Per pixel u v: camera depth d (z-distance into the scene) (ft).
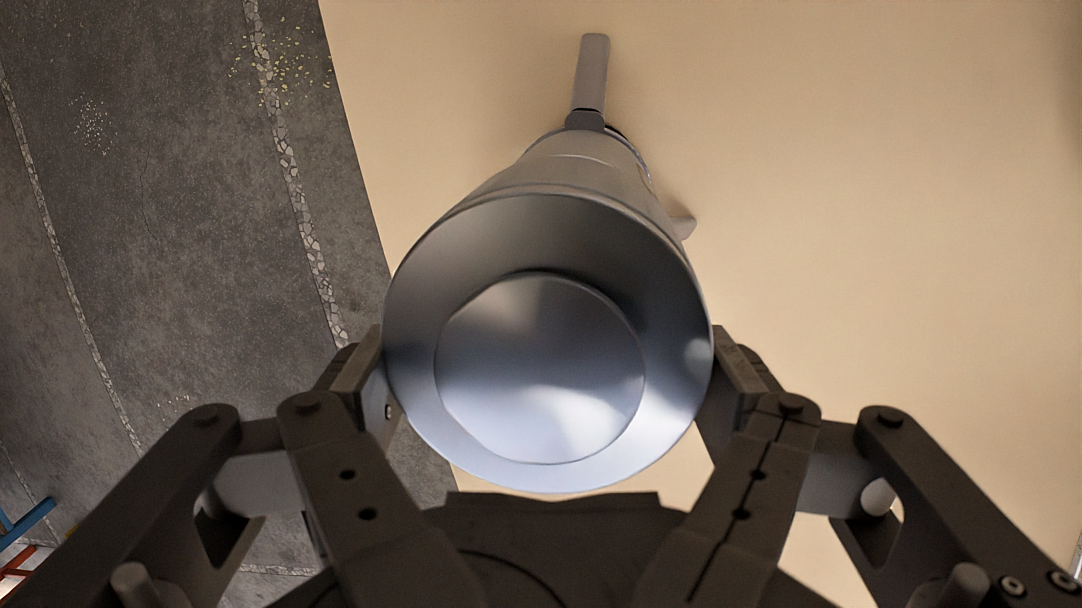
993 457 1.521
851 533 0.302
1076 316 1.315
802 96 1.258
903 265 1.363
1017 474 1.530
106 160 4.860
